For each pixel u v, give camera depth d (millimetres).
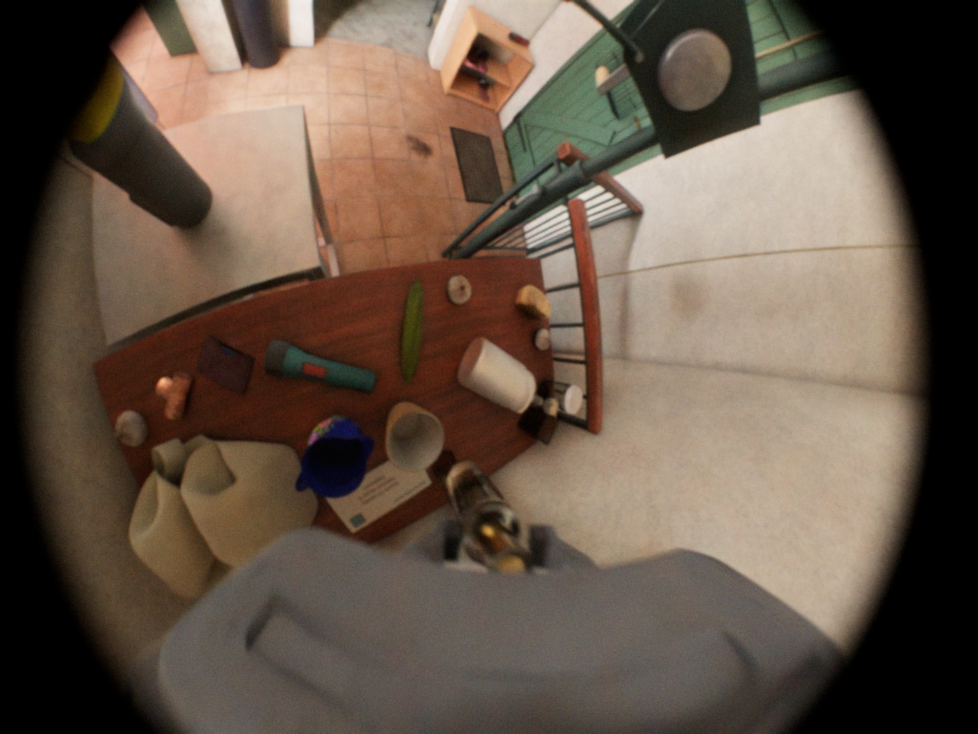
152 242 127
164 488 115
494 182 1361
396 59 823
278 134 217
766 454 255
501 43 710
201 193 152
